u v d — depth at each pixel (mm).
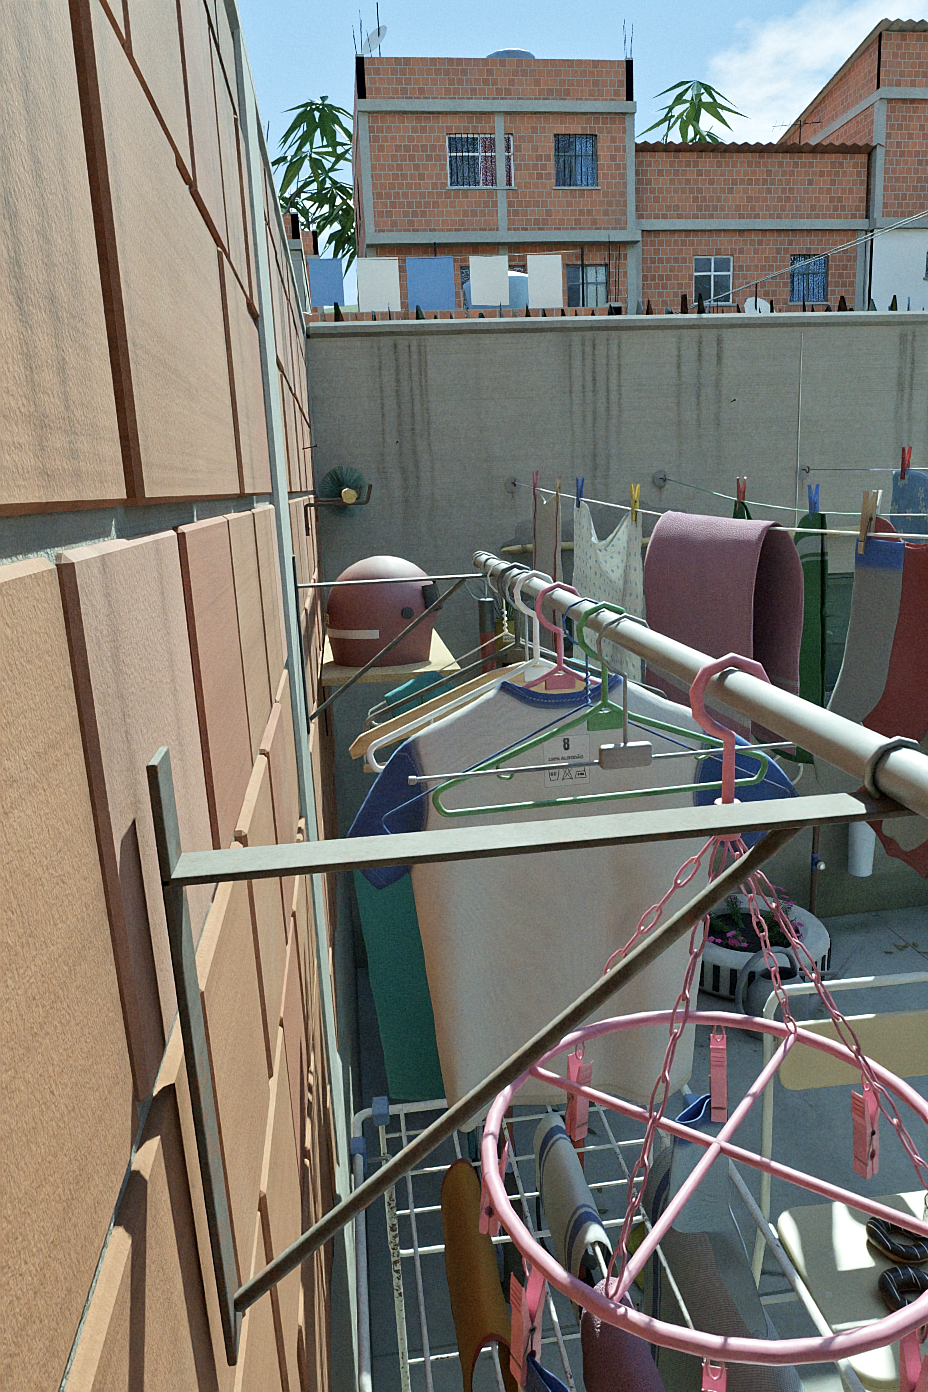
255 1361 494
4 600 220
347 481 3079
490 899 992
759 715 473
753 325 3273
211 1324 387
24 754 226
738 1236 793
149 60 470
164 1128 334
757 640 1493
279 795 876
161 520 443
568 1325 2044
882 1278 1539
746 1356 460
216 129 767
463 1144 2627
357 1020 3090
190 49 632
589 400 3264
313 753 1598
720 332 3270
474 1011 1005
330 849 349
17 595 229
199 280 591
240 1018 527
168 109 522
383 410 3177
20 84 256
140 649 358
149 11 479
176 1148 350
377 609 2044
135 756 337
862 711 1100
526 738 868
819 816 360
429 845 349
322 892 1583
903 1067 1732
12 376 235
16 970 210
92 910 272
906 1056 1730
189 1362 342
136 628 354
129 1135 292
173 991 370
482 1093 377
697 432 3341
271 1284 384
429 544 3299
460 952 979
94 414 313
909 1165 2465
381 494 3237
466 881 971
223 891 520
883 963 3482
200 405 557
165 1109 340
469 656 3409
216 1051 442
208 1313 383
